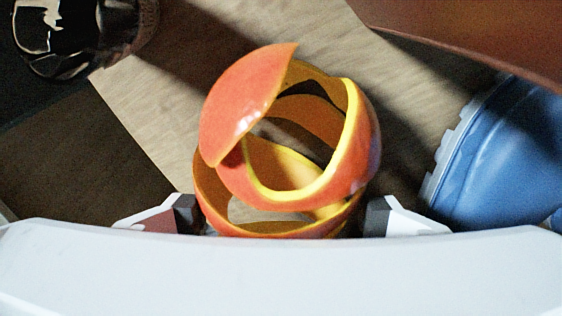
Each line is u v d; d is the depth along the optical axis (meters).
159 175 0.951
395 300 0.051
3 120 1.218
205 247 0.070
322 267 0.062
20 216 0.436
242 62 0.093
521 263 0.055
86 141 0.695
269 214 0.194
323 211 0.148
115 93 0.148
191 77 0.144
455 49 0.054
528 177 0.114
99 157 0.721
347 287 0.056
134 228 0.089
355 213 0.194
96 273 0.056
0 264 0.051
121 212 0.719
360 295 0.053
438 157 0.158
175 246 0.069
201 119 0.098
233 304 0.051
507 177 0.118
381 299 0.052
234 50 0.136
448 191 0.148
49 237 0.067
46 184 0.527
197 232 0.116
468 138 0.140
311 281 0.058
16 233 0.065
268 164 0.163
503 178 0.119
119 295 0.050
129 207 0.756
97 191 0.669
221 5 0.124
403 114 0.153
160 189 0.925
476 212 0.131
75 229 0.073
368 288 0.055
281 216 0.195
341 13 0.125
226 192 0.137
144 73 0.142
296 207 0.097
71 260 0.059
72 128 0.660
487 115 0.131
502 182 0.120
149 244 0.069
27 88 1.124
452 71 0.138
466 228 0.137
